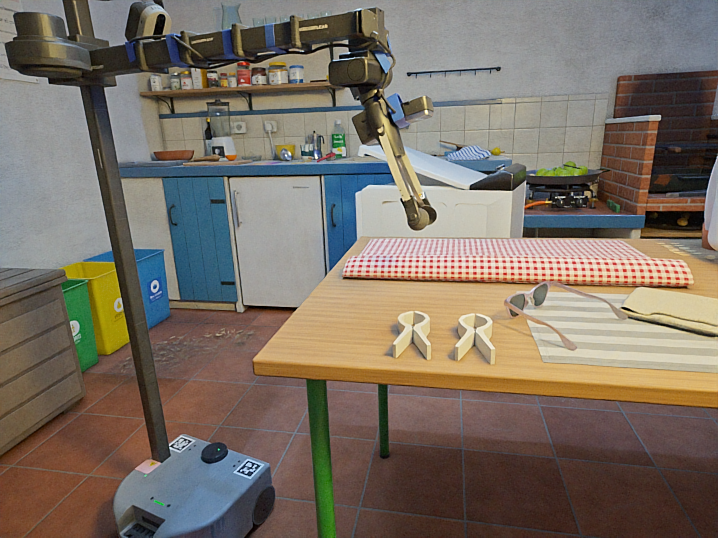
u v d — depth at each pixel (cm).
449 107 279.9
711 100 250.6
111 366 217.1
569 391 55.2
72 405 182.9
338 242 252.1
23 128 217.1
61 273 172.3
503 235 165.9
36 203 224.6
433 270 92.3
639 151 217.6
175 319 272.0
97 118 101.7
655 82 253.0
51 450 158.8
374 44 70.7
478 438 157.4
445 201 172.0
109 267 243.2
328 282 94.9
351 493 135.0
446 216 173.5
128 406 183.6
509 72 269.4
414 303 81.5
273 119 302.3
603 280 86.0
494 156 258.1
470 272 90.7
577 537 118.2
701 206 213.4
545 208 247.2
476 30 266.4
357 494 134.5
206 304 285.2
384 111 76.1
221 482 119.3
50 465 151.4
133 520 113.9
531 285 88.9
